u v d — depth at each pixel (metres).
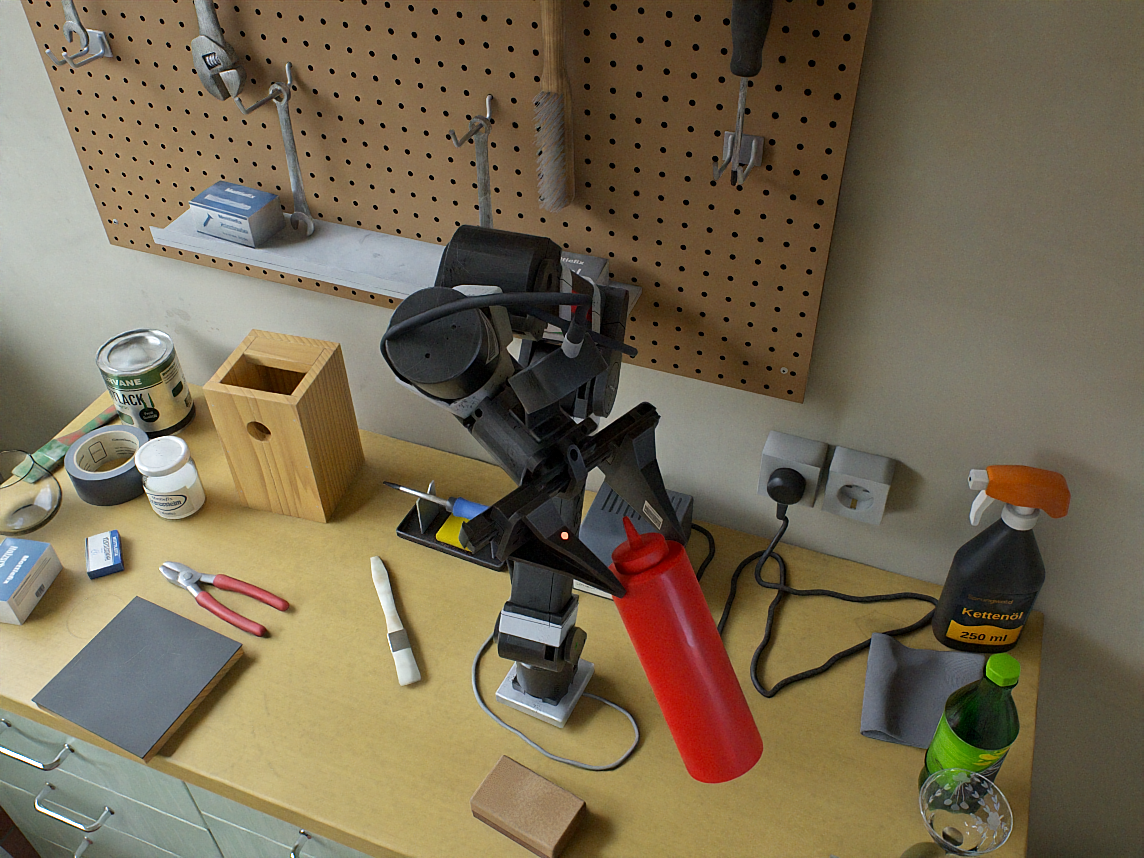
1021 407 1.046
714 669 0.671
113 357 1.398
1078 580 1.161
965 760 0.931
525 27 0.955
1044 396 1.028
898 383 1.082
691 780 1.055
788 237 0.993
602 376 0.931
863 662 1.156
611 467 0.715
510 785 1.024
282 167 1.174
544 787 1.022
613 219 1.053
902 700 1.110
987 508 1.143
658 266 1.070
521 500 0.644
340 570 1.266
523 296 0.587
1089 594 1.168
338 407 1.299
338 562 1.275
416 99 1.049
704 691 0.670
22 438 1.840
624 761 1.072
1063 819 1.442
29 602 1.220
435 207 1.129
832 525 1.247
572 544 0.648
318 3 1.020
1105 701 1.266
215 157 1.202
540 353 0.950
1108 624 1.186
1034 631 1.184
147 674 1.139
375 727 1.105
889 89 0.893
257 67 1.097
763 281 1.035
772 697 1.125
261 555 1.286
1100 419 1.021
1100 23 0.801
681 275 1.066
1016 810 1.026
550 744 1.087
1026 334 0.992
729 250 1.026
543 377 0.608
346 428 1.332
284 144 1.113
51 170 1.358
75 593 1.246
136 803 1.277
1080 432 1.039
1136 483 1.053
